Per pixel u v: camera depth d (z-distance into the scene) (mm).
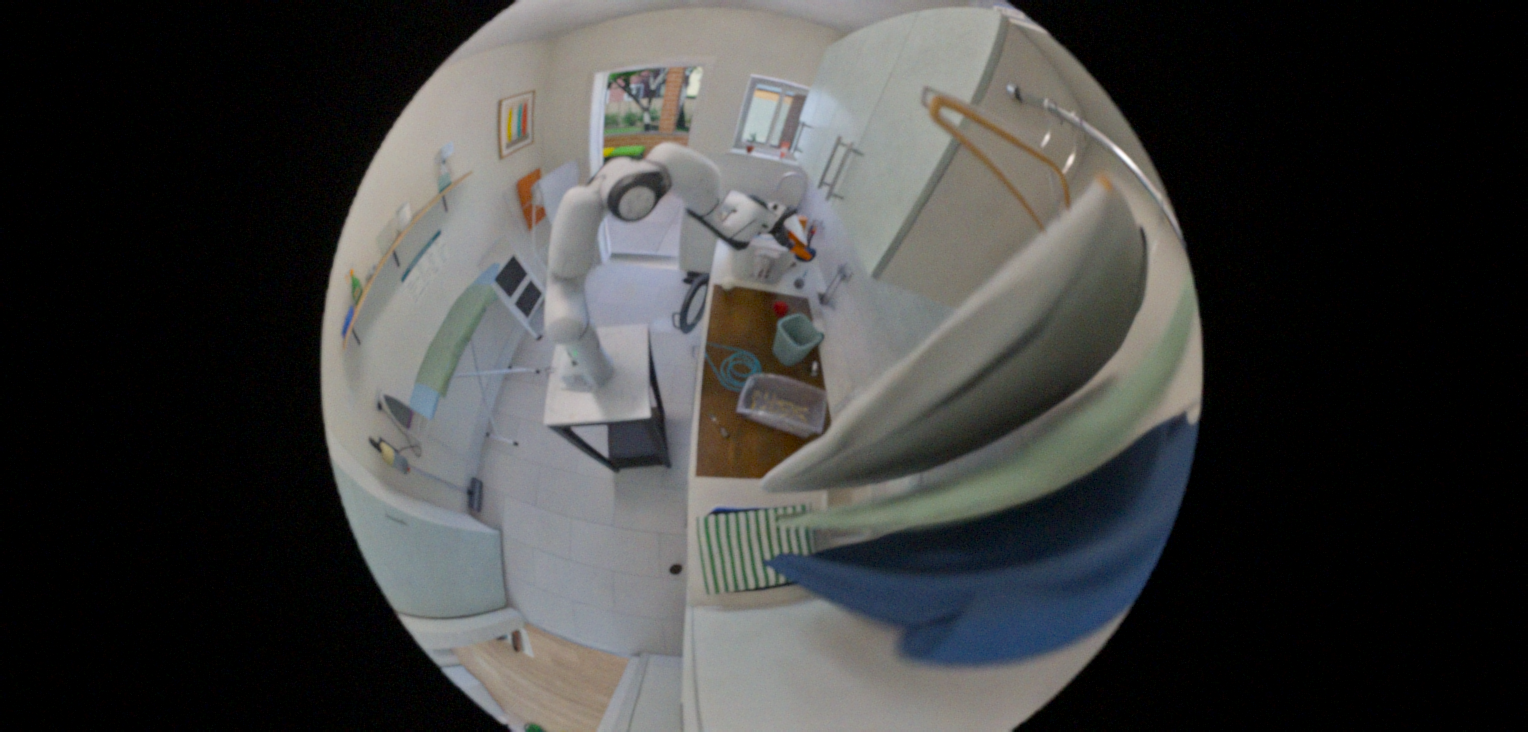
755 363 983
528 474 1174
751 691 143
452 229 544
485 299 836
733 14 453
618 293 2170
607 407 740
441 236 464
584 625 747
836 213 564
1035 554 80
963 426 211
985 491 72
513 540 877
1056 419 256
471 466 926
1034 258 57
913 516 104
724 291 1156
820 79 632
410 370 400
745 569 543
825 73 574
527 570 806
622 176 331
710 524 591
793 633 338
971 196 261
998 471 71
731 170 1686
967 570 137
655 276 2394
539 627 563
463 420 916
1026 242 297
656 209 3174
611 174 340
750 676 183
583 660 542
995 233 305
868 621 334
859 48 303
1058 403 223
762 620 418
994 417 196
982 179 228
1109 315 58
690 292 1497
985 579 92
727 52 791
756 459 788
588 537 1121
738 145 1591
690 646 270
